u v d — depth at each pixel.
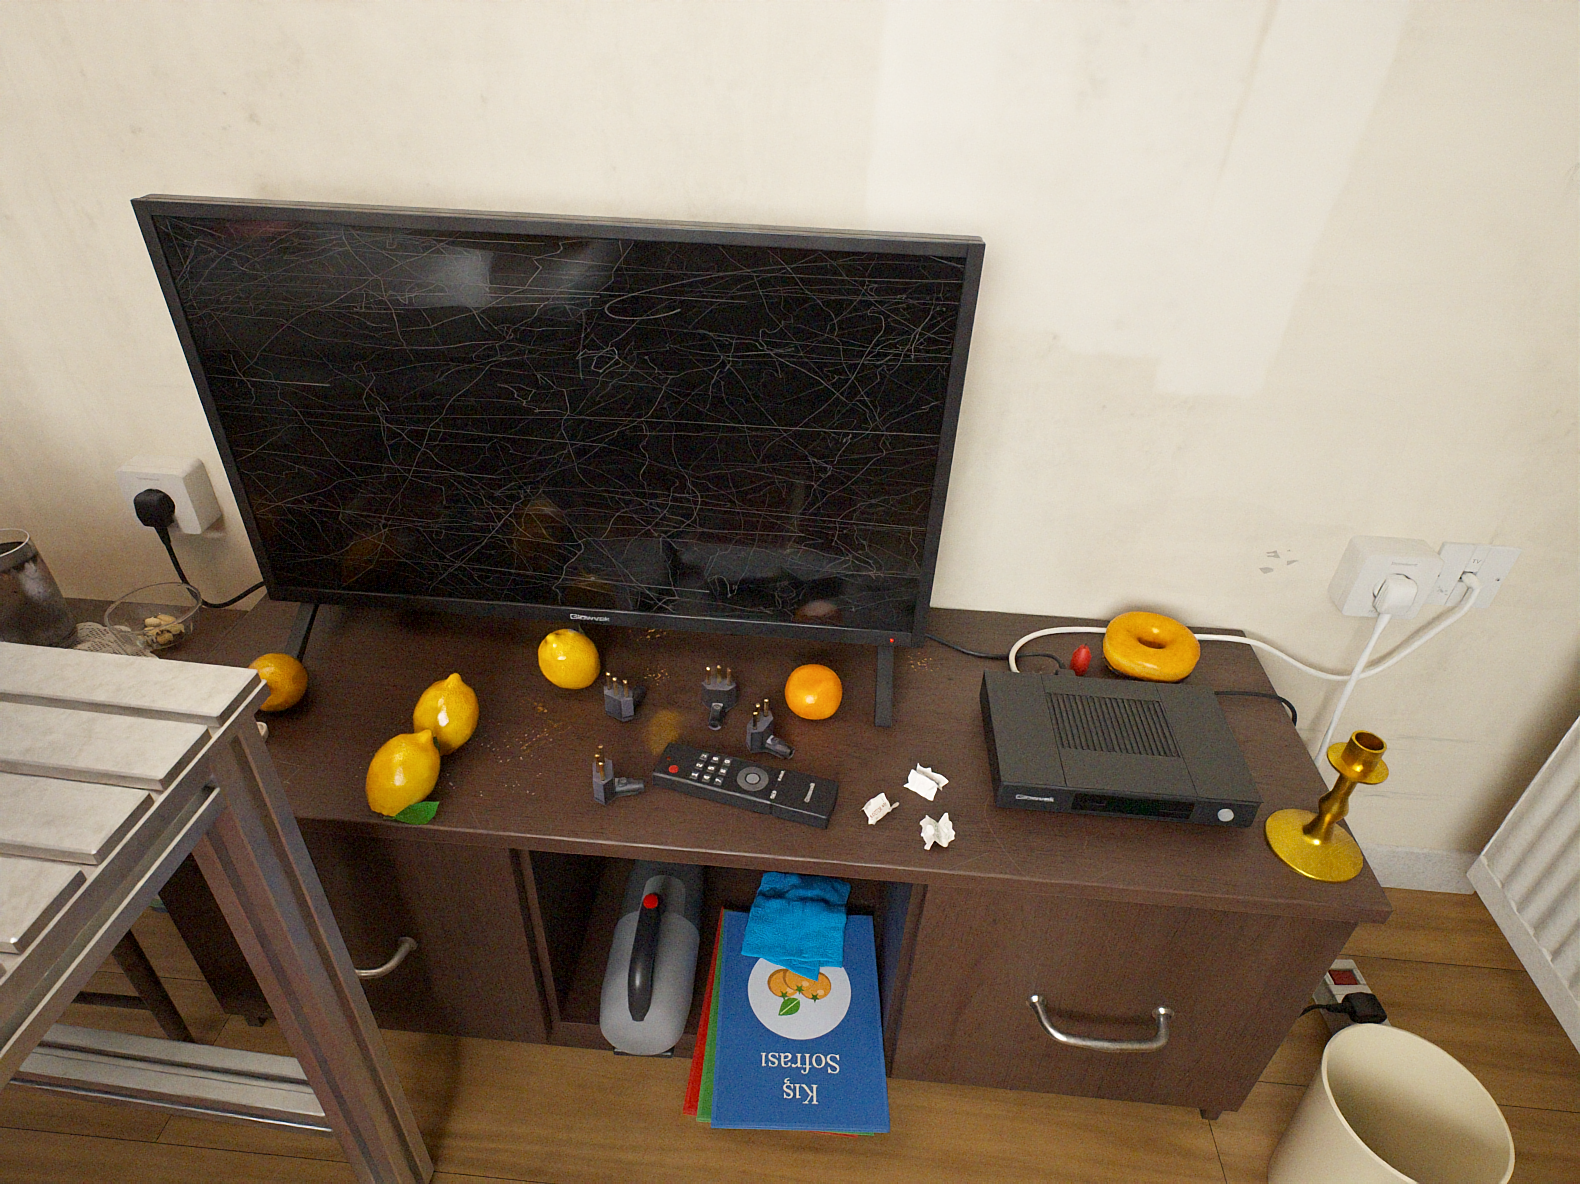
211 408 0.905
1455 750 1.223
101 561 1.226
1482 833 1.305
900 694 1.019
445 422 0.896
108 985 1.191
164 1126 1.055
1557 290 0.886
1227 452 1.009
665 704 0.995
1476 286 0.890
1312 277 0.898
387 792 0.831
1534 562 1.055
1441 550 1.049
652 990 1.014
